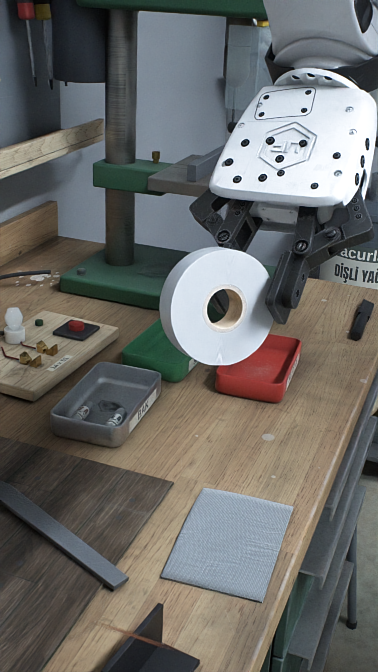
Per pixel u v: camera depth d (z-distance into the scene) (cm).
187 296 50.8
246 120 57.7
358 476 126.7
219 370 105.1
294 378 109.8
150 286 130.3
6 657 63.7
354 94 55.5
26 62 137.4
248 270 52.3
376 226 214.7
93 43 123.2
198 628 67.8
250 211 57.6
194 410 100.8
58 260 148.4
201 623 68.4
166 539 78.1
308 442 95.1
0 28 128.6
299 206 54.2
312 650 112.4
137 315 127.0
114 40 122.9
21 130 139.9
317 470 89.9
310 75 58.2
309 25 55.3
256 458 91.6
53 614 68.0
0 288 134.8
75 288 132.7
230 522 80.5
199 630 67.6
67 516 80.0
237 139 57.1
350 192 52.8
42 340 112.4
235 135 57.4
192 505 83.2
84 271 133.6
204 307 51.4
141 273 135.6
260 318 53.4
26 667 62.9
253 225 57.1
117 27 121.9
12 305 128.5
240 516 81.4
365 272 220.9
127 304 130.5
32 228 151.9
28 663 63.2
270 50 60.3
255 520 80.9
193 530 79.0
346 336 123.1
